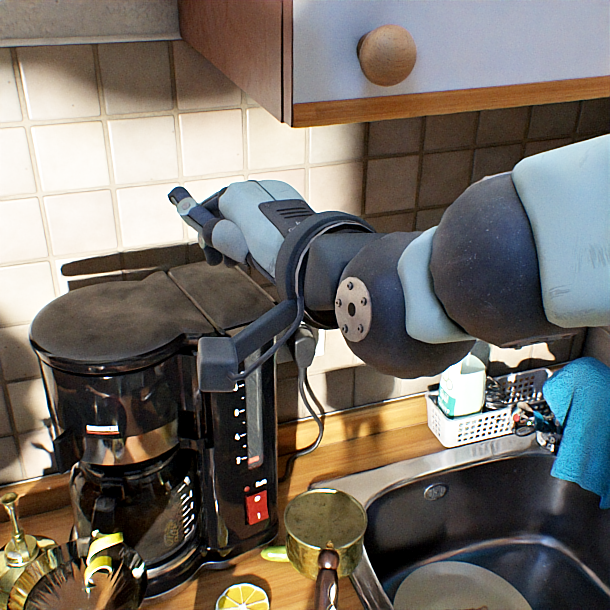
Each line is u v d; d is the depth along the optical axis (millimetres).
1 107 737
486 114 928
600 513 1040
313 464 1039
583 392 933
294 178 880
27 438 924
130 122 785
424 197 956
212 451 787
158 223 848
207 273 818
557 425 1048
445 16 476
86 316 734
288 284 391
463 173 959
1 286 822
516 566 1077
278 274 396
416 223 971
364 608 835
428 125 908
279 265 395
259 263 426
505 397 1079
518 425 1017
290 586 860
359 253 344
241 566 884
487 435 1084
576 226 241
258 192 453
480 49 495
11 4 704
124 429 716
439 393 1070
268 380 781
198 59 778
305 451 1051
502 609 1006
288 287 392
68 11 722
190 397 742
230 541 860
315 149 871
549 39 509
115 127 782
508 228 259
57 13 720
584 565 1071
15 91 735
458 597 1023
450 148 936
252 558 895
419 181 943
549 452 1063
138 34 753
